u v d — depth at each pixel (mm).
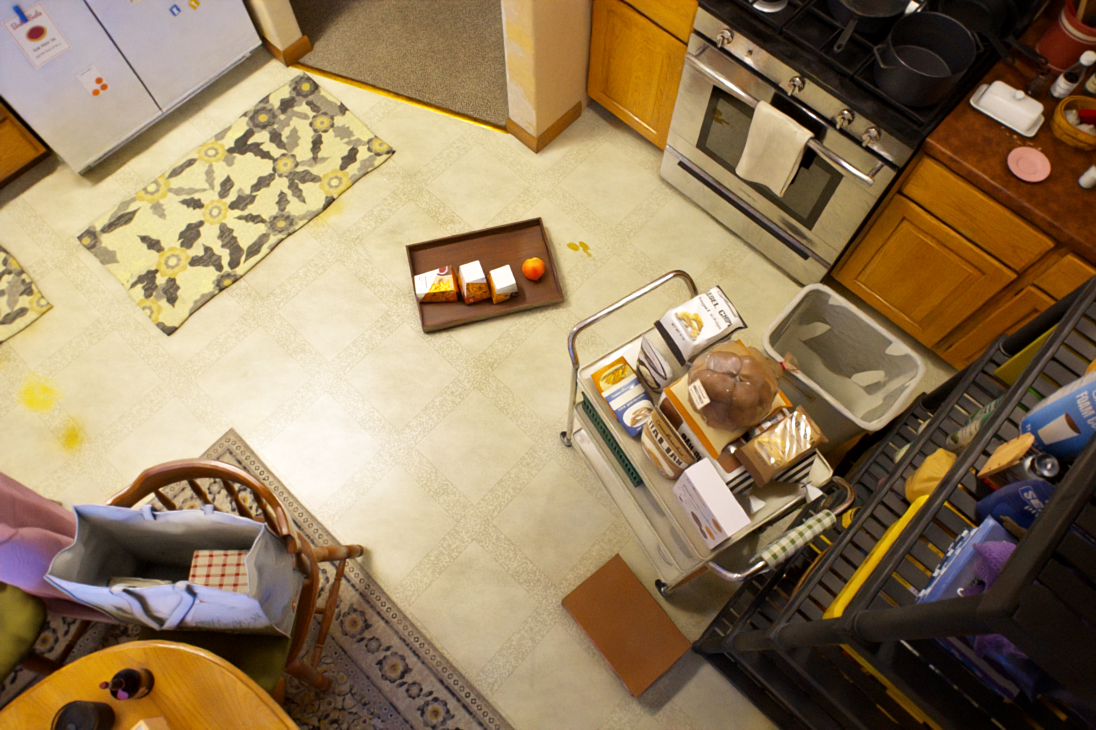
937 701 1082
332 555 2222
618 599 2358
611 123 3184
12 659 1905
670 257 2942
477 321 2831
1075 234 1933
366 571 2480
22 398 2703
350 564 2486
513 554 2510
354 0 3435
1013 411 1250
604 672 2375
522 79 2804
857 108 2086
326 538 2517
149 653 1674
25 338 2791
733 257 2944
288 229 2959
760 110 2255
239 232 2960
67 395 2708
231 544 1829
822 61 2157
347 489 2588
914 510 1446
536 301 2795
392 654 2382
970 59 1978
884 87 2046
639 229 2989
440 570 2488
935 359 2787
